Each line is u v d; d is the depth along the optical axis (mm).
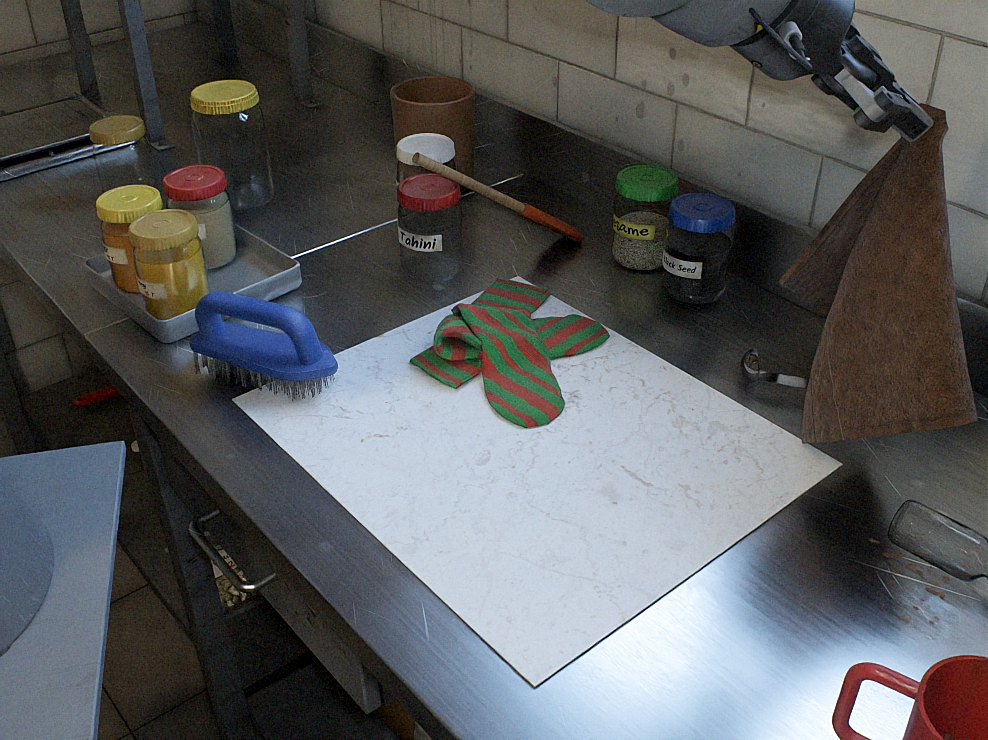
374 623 751
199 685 1765
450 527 831
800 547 812
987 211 917
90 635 743
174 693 1751
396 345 1052
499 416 952
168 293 1060
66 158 1448
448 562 798
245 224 1287
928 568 791
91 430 2038
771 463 894
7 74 1791
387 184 1381
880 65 655
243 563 1071
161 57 1851
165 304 1068
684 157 1183
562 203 1330
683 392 982
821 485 873
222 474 890
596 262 1199
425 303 1125
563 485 872
